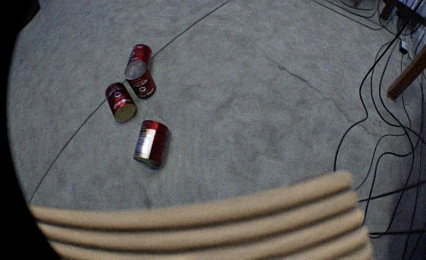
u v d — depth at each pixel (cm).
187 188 53.7
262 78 74.3
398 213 51.2
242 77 74.0
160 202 50.8
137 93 64.2
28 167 46.8
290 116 67.3
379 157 60.8
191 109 66.2
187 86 70.6
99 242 9.9
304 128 65.4
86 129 59.1
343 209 12.5
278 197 12.8
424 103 75.2
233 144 61.3
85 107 63.3
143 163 55.9
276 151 61.0
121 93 58.8
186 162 57.4
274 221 12.0
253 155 60.0
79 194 47.5
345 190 13.7
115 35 83.4
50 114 59.9
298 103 70.0
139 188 52.0
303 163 59.6
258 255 10.8
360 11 107.1
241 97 69.7
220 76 73.6
